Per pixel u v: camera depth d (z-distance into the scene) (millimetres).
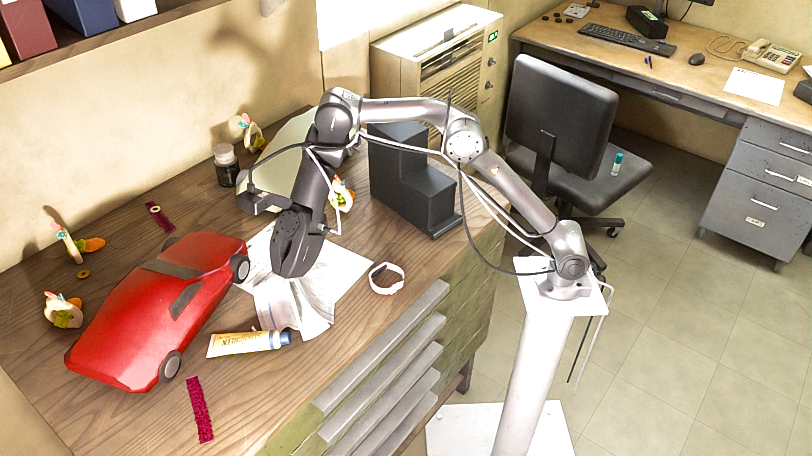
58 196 1235
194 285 1049
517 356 1393
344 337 1090
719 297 2397
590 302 1181
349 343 1080
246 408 969
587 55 2481
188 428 937
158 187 1433
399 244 1292
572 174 2258
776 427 1929
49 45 836
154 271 1061
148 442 915
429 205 1252
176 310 1005
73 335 1074
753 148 2253
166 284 1033
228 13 1394
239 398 983
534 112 2054
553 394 2026
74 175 1246
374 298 1167
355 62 1870
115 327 972
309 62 1698
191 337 1042
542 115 2032
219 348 1052
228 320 1114
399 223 1347
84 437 916
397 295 1175
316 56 1711
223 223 1333
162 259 1122
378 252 1271
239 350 1043
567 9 2870
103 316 986
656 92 2371
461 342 1605
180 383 1002
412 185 1269
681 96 2351
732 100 2206
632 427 1930
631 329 2258
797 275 2507
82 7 851
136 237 1290
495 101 2877
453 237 1314
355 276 1211
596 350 2177
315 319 1105
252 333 1061
